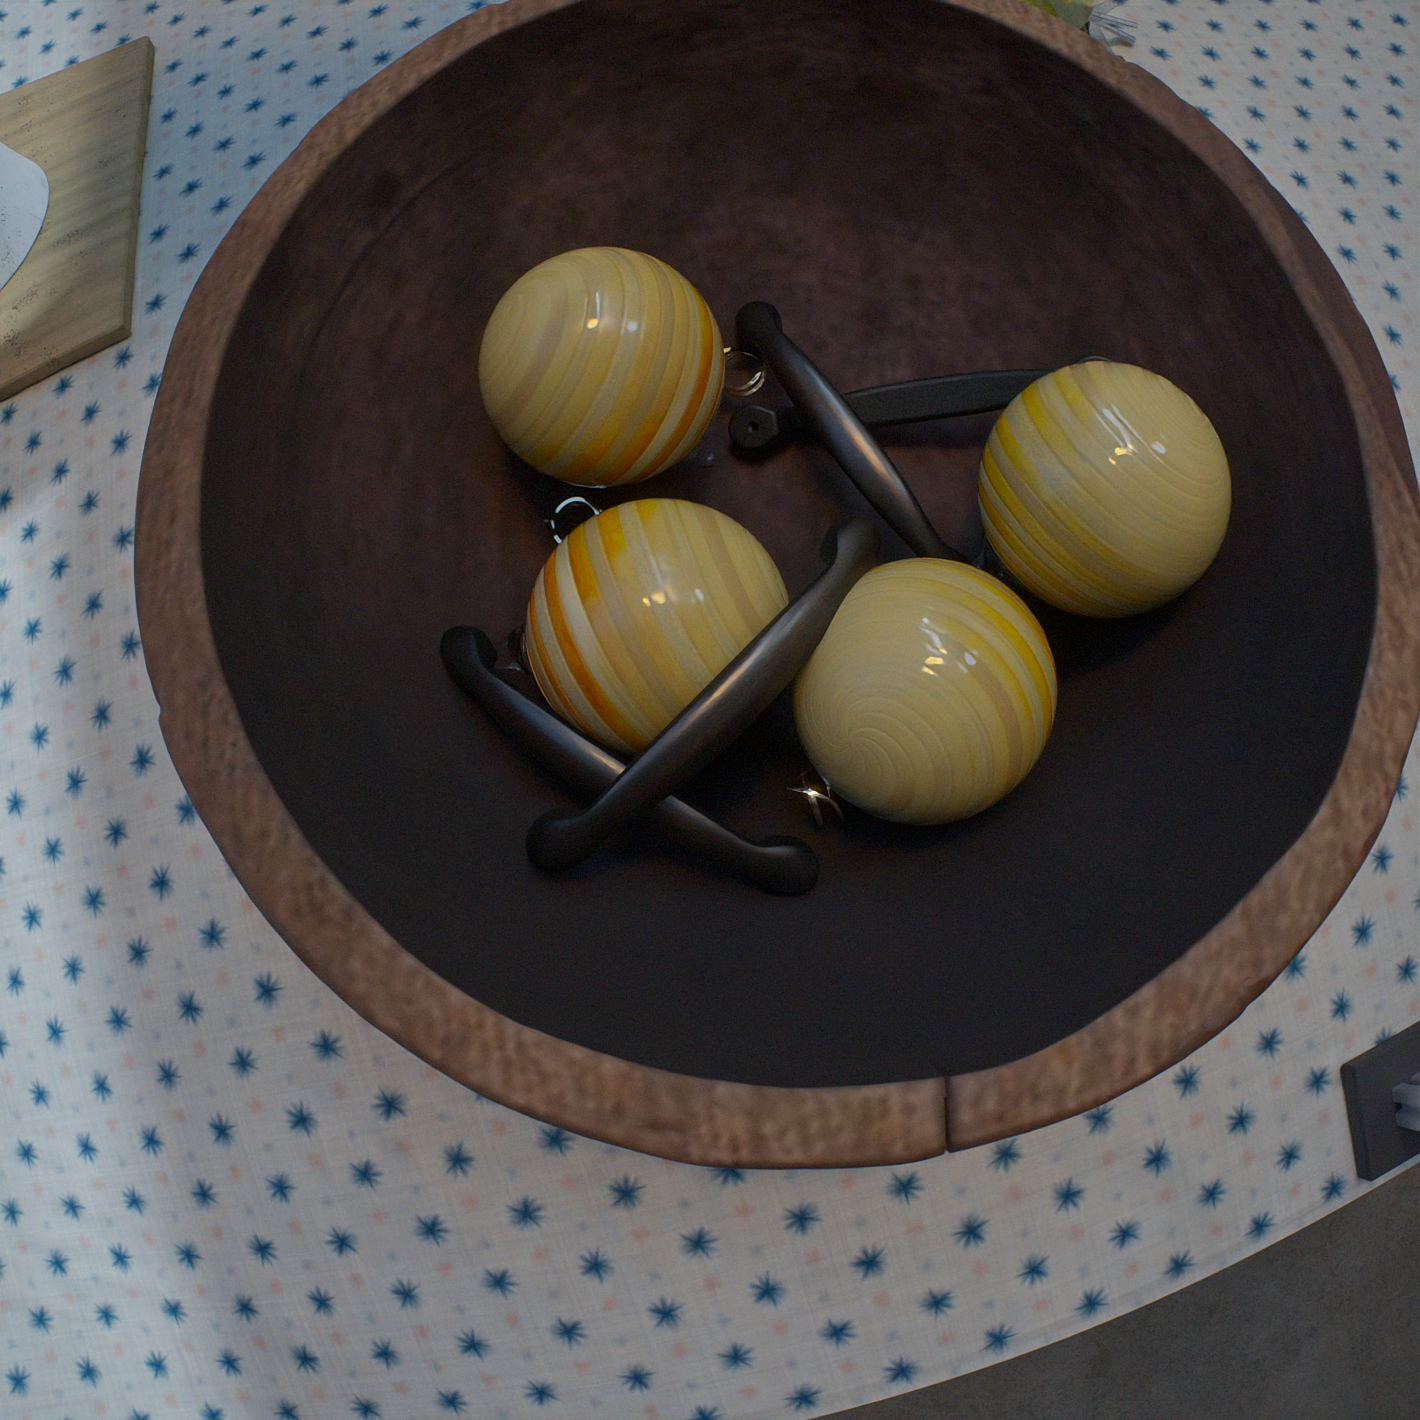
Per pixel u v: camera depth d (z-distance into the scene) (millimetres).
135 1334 343
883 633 283
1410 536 242
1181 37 487
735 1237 358
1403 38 494
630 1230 359
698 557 291
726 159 365
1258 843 239
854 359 395
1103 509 274
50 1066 370
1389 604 236
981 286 374
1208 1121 362
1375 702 229
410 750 314
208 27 502
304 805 244
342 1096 370
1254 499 307
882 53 323
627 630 285
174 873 389
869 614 289
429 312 347
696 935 309
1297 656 272
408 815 293
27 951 381
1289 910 217
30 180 443
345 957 221
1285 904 217
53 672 408
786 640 290
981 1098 208
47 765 399
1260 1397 936
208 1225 356
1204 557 285
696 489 388
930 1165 363
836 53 327
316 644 302
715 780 360
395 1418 338
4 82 501
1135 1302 346
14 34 511
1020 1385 958
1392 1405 925
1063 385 286
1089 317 354
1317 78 483
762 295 393
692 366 310
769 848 312
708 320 317
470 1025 216
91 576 418
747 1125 208
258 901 228
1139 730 322
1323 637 261
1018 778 297
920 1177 362
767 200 376
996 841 327
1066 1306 347
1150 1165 359
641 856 333
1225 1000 211
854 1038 256
